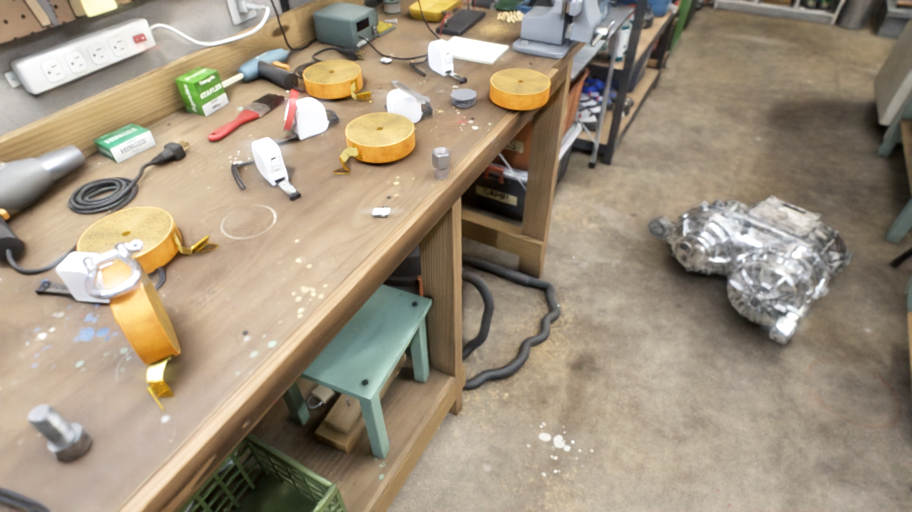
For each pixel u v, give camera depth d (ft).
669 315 6.009
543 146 5.260
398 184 2.798
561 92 4.809
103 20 3.025
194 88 3.265
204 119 3.368
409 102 3.172
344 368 3.557
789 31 12.463
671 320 5.954
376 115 3.094
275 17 3.966
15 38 2.566
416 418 4.346
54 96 2.929
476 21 4.566
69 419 1.793
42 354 2.000
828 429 4.944
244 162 2.965
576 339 5.774
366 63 3.990
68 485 1.624
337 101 3.528
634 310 6.073
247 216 2.612
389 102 3.211
